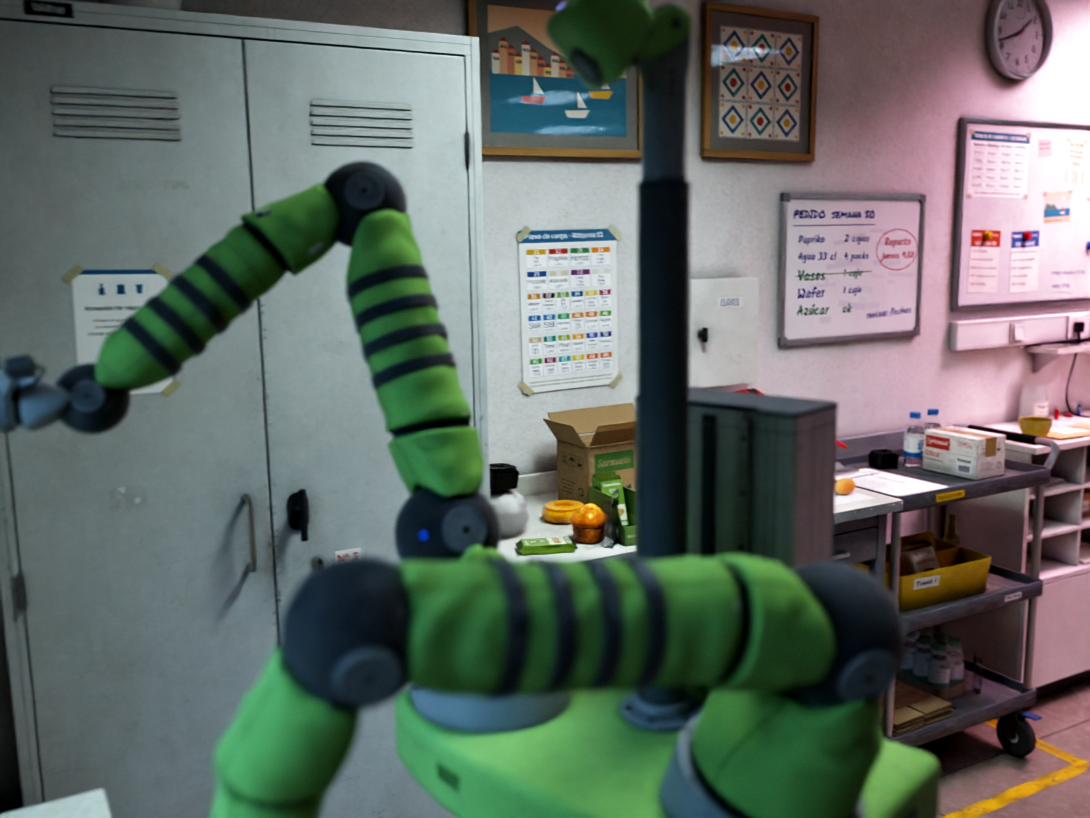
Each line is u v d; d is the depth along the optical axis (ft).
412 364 3.764
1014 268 11.660
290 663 2.252
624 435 8.275
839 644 2.629
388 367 3.773
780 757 2.726
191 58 5.663
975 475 9.701
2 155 5.284
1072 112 11.855
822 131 10.061
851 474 9.966
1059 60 11.625
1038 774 9.847
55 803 4.067
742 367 9.594
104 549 5.783
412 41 6.259
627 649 2.404
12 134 5.294
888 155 10.534
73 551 5.705
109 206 5.561
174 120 5.663
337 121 6.091
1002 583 10.165
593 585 2.428
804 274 10.150
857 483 9.600
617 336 9.199
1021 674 10.941
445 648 2.253
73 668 5.788
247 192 5.904
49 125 5.370
